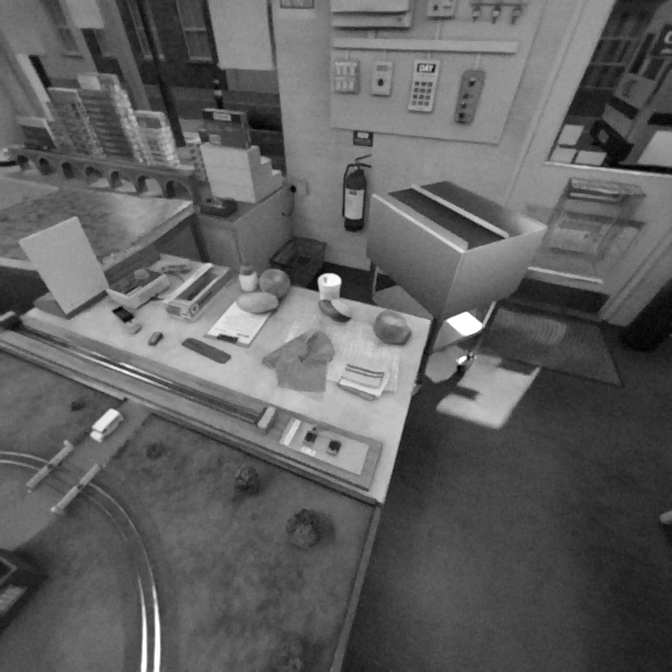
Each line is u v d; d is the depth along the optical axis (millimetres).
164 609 496
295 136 2217
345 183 2305
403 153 2037
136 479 639
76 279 950
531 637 1083
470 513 1361
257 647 467
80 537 565
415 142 1972
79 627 480
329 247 2721
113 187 2385
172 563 539
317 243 2665
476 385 1855
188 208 1771
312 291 1106
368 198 2314
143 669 447
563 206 1948
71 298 958
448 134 1868
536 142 1796
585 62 1533
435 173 2045
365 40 1709
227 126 1959
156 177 2169
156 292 1070
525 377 1901
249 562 541
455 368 1947
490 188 1986
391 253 1503
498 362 1986
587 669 1030
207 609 497
